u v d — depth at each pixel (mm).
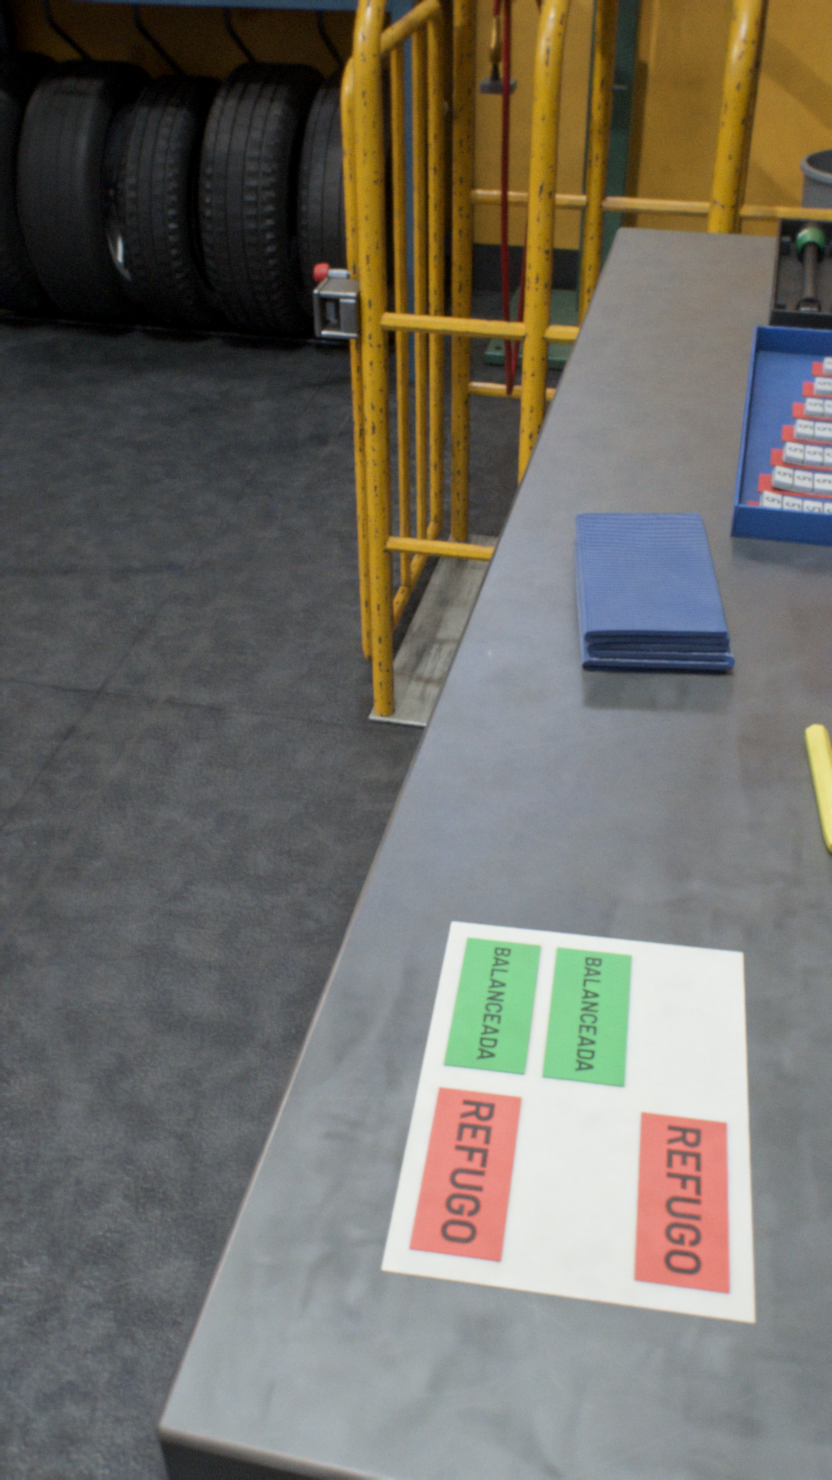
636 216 3487
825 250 1182
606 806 598
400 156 1938
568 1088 476
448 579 2465
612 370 982
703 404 934
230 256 3116
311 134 2999
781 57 3209
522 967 521
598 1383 394
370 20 1587
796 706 655
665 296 1101
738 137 1551
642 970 520
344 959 527
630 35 3072
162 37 3498
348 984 517
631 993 511
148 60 3539
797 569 758
